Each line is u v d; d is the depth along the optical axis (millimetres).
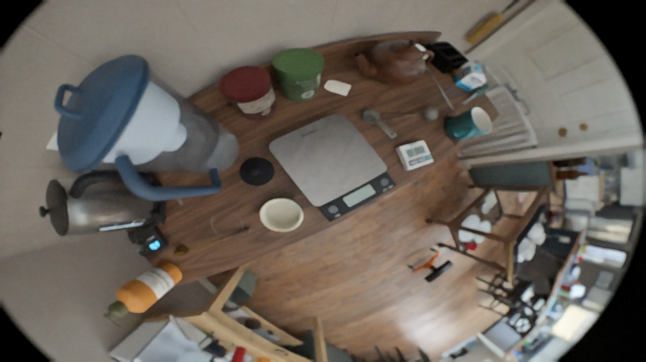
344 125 316
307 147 313
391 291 1192
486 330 1105
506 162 786
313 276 1191
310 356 758
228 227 334
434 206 1229
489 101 362
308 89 294
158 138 136
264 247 333
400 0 163
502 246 1226
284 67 233
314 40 271
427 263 1146
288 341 835
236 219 335
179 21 110
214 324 434
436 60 334
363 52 343
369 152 314
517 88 463
